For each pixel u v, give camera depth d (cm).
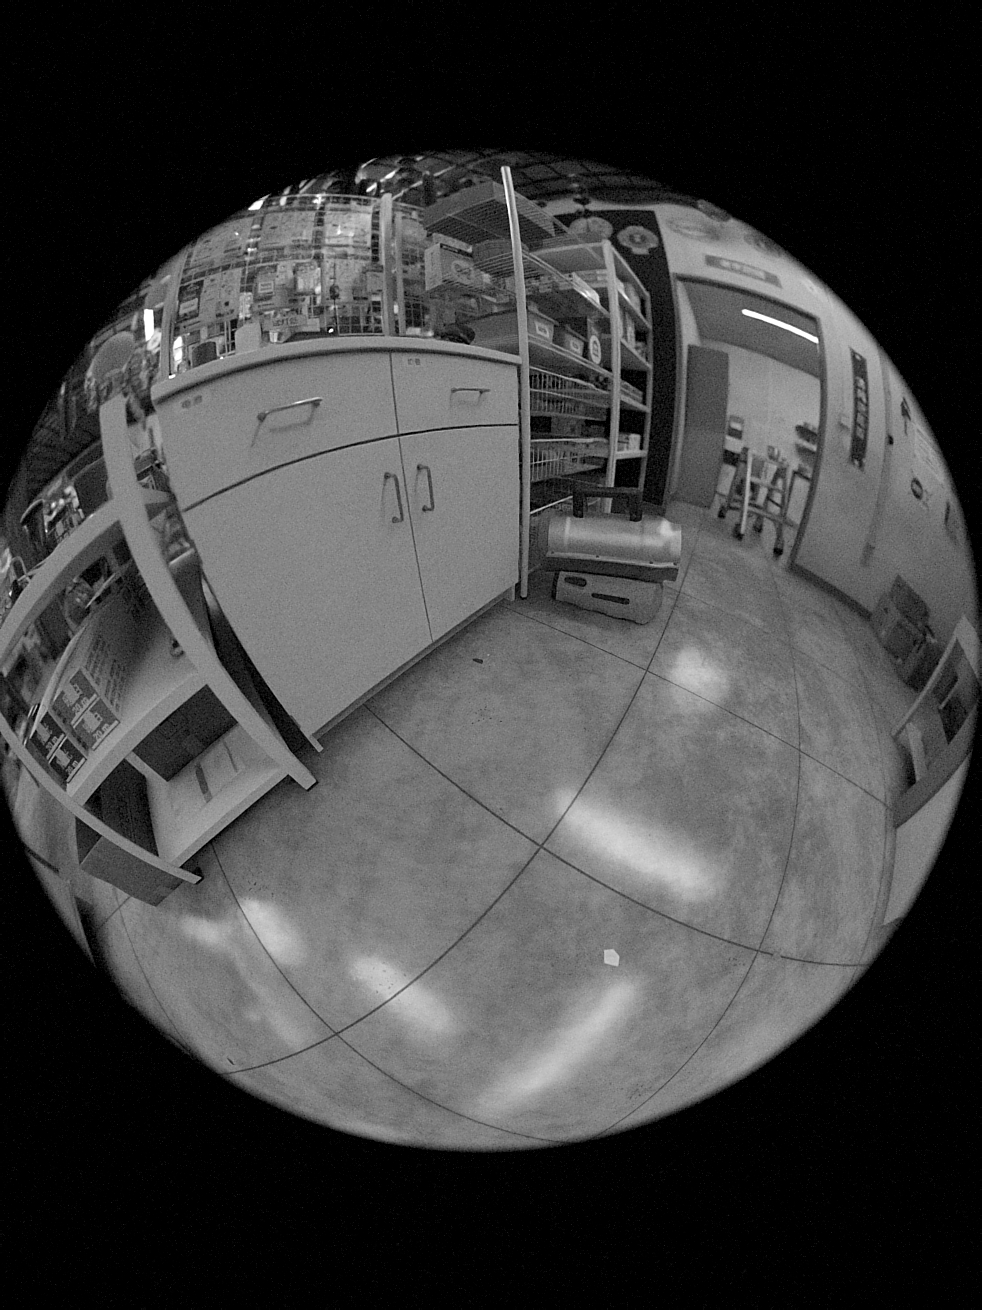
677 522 195.2
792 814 42.3
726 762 58.5
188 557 87.5
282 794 59.1
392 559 63.0
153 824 35.1
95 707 19.4
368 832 54.2
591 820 54.4
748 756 58.2
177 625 28.4
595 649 92.7
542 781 62.3
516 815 56.9
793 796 45.6
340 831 53.8
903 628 57.3
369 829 54.7
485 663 90.6
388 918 40.7
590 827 53.3
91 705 18.8
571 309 75.6
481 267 45.9
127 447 12.4
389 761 67.4
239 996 17.5
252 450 30.9
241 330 18.4
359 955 34.0
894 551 58.2
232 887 38.8
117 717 23.8
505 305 77.4
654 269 65.1
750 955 21.5
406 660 79.9
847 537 93.3
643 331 112.1
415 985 30.4
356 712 78.5
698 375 164.2
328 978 28.7
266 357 22.6
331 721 73.7
